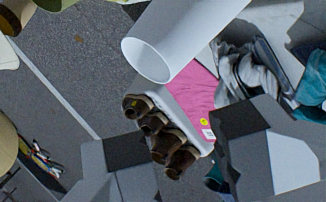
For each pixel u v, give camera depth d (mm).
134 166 109
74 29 2834
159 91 1979
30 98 4195
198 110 1131
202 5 567
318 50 704
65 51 3106
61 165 4931
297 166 103
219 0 575
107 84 2999
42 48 3325
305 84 735
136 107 1998
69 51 3066
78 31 2816
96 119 3484
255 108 117
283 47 824
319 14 726
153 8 575
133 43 600
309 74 724
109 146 118
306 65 729
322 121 740
